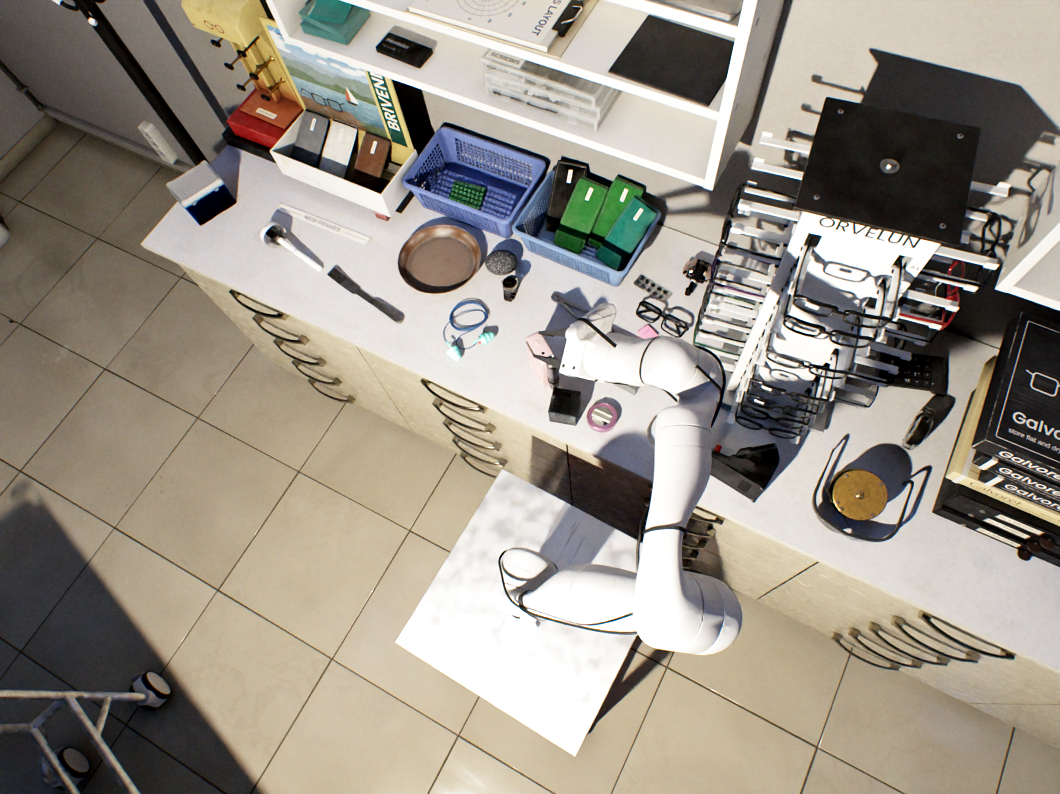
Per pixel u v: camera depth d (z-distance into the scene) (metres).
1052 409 1.180
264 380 2.644
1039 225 1.095
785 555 1.599
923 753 2.004
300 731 2.149
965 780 1.971
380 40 1.492
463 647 1.437
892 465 1.494
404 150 1.791
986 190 1.038
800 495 1.483
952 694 1.945
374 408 2.378
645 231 1.674
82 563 2.412
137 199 3.047
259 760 2.125
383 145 1.782
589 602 0.955
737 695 2.099
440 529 2.367
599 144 1.336
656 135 1.333
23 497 2.527
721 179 1.548
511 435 1.843
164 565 2.387
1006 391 1.193
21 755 2.181
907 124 1.015
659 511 0.852
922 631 1.593
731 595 0.822
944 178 0.973
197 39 2.086
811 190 0.981
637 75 1.179
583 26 1.240
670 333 1.641
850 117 1.028
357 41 1.496
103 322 2.803
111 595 2.360
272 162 1.962
